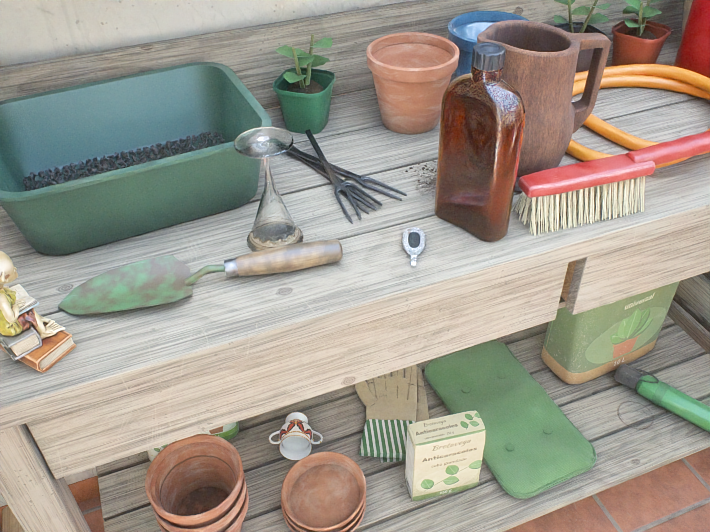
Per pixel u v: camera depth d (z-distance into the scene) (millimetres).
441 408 1425
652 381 1413
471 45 960
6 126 851
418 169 903
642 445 1350
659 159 799
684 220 835
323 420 1407
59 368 648
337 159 924
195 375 712
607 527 1434
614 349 1434
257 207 843
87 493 1483
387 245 782
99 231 769
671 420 1395
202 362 673
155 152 921
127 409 704
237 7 986
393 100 934
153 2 939
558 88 775
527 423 1360
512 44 836
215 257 771
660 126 981
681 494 1489
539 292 849
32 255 778
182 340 673
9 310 606
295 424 1320
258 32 963
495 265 754
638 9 1041
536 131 794
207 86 933
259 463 1332
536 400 1396
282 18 1021
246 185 820
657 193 853
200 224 818
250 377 745
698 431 1374
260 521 1240
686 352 1534
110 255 776
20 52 914
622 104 1031
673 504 1472
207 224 818
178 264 746
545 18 1130
